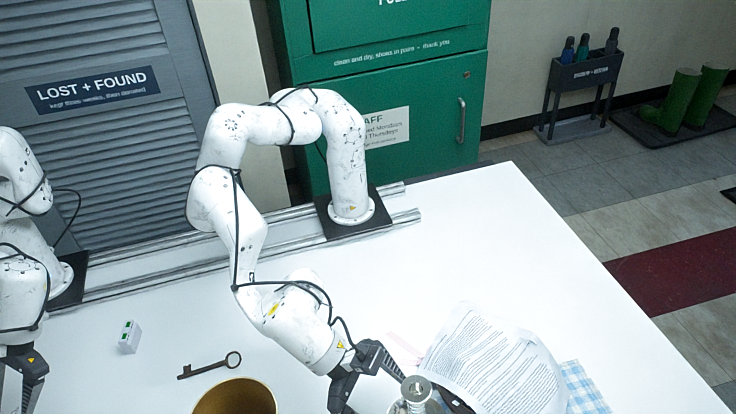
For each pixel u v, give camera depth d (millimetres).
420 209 1464
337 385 886
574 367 1074
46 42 1435
